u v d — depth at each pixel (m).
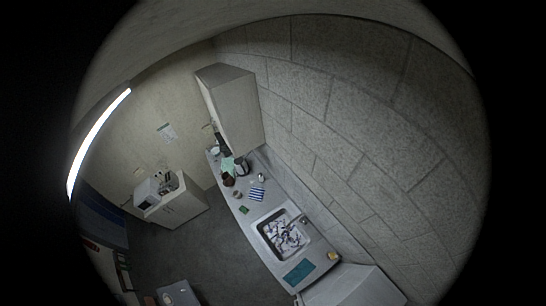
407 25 0.069
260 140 1.162
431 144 0.189
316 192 0.888
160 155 1.497
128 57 0.098
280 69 0.537
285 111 0.703
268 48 0.503
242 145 1.074
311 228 1.257
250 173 1.687
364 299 0.433
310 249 1.131
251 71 0.754
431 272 0.186
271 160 1.348
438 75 0.101
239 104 0.819
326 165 0.647
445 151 0.156
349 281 0.635
